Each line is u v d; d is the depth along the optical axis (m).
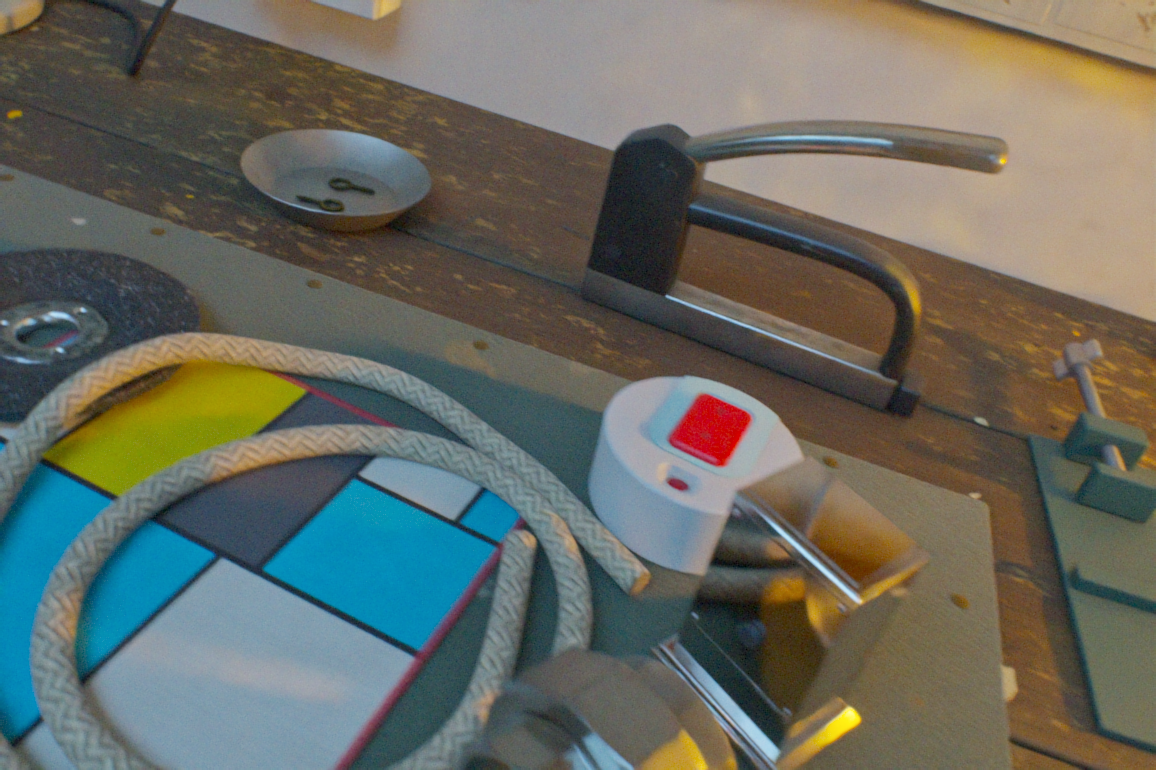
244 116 0.620
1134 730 0.360
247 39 0.721
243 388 0.406
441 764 0.281
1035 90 0.628
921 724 0.342
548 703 0.244
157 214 0.509
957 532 0.430
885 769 0.324
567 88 0.710
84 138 0.556
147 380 0.381
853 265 0.468
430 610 0.335
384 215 0.521
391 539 0.357
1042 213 0.664
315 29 0.741
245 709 0.292
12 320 0.401
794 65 0.660
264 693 0.298
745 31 0.658
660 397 0.405
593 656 0.258
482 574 0.353
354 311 0.469
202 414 0.389
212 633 0.311
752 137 0.455
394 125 0.655
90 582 0.311
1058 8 0.570
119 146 0.557
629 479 0.367
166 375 0.389
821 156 0.685
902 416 0.501
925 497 0.445
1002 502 0.460
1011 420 0.519
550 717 0.245
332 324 0.457
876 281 0.467
